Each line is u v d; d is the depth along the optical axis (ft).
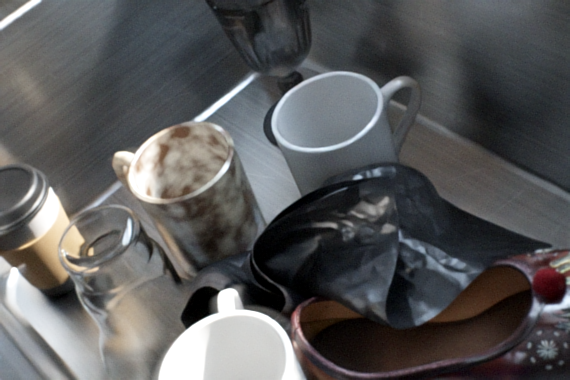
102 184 2.777
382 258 2.046
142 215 2.683
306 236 2.144
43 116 2.577
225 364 2.067
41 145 2.607
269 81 2.921
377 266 2.038
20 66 2.482
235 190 2.291
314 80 2.398
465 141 2.509
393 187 2.186
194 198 2.217
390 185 2.049
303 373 1.957
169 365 1.936
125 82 2.696
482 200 2.366
